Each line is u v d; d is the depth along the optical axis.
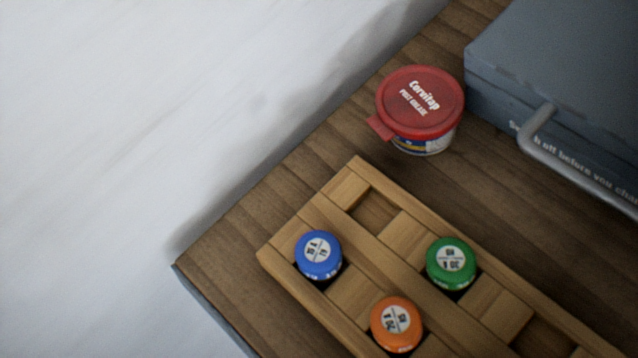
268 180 0.651
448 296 0.543
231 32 0.569
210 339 0.776
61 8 0.451
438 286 0.550
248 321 0.574
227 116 0.615
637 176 0.531
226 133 0.625
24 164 0.489
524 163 0.609
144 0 0.494
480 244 0.573
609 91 0.543
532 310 0.515
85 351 0.634
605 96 0.541
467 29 0.711
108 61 0.497
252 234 0.621
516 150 0.618
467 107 0.650
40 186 0.508
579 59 0.567
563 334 0.505
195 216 0.652
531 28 0.595
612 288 0.532
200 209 0.652
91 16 0.470
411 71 0.641
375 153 0.645
